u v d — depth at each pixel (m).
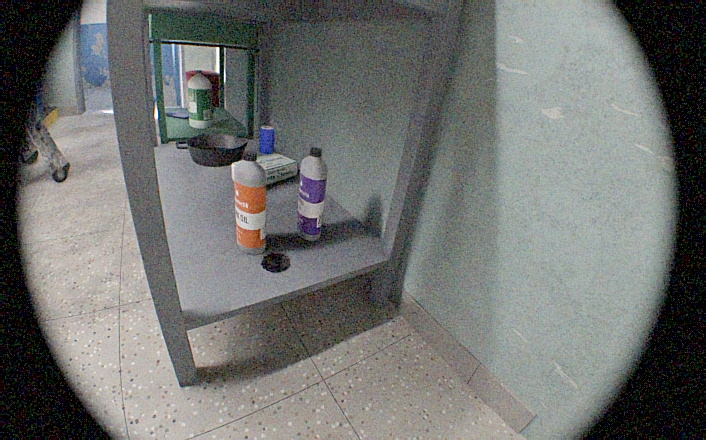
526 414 0.519
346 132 0.935
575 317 0.442
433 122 0.607
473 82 0.547
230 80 2.122
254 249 0.678
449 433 0.538
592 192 0.404
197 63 2.589
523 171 0.493
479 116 0.549
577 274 0.435
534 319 0.505
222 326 0.699
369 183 0.871
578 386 0.438
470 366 0.632
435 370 0.671
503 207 0.534
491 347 0.590
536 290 0.497
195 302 0.533
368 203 0.889
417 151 0.620
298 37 1.123
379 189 0.835
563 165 0.436
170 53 3.867
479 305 0.605
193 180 0.992
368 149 0.852
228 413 0.519
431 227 0.691
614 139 0.369
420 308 0.748
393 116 0.746
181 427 0.476
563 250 0.451
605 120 0.375
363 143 0.868
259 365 0.624
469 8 0.524
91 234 0.911
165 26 1.117
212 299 0.547
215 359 0.617
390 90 0.742
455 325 0.667
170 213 0.788
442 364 0.688
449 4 0.494
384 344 0.723
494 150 0.534
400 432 0.533
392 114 0.748
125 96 0.304
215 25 1.223
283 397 0.568
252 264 0.656
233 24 1.261
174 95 3.377
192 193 0.909
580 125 0.405
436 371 0.669
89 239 0.886
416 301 0.767
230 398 0.546
